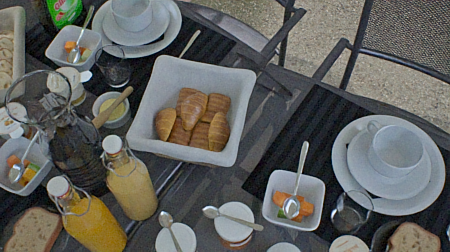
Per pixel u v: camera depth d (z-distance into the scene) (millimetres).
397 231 763
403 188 810
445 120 1762
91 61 958
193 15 1075
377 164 789
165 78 900
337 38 1989
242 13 2080
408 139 820
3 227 816
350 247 717
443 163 835
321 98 942
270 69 985
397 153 844
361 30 1104
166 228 731
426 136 864
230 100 917
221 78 887
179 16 1041
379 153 845
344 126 906
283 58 1413
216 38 1033
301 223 796
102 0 1104
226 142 852
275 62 1929
